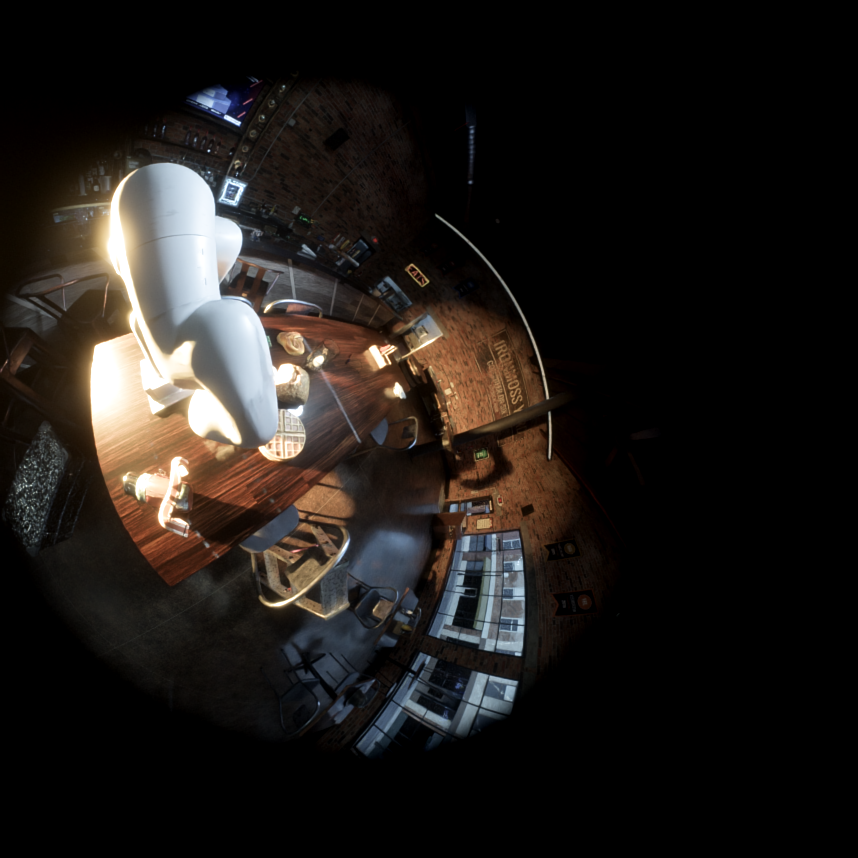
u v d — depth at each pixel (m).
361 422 0.837
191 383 0.083
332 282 1.767
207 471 0.323
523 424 2.758
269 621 0.506
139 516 0.129
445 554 2.553
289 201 1.049
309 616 0.720
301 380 0.544
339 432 0.707
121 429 0.154
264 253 0.856
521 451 2.928
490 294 2.205
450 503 4.417
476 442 4.516
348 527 1.550
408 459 3.063
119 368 0.156
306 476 0.530
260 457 0.448
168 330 0.053
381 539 1.805
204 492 0.295
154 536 0.137
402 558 1.962
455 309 3.421
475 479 4.316
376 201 1.289
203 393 0.131
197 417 0.125
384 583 1.486
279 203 1.030
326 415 0.689
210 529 0.261
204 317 0.061
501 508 2.332
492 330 2.771
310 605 0.457
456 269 2.560
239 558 0.753
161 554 0.125
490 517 2.431
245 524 0.334
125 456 0.150
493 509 2.616
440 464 5.108
